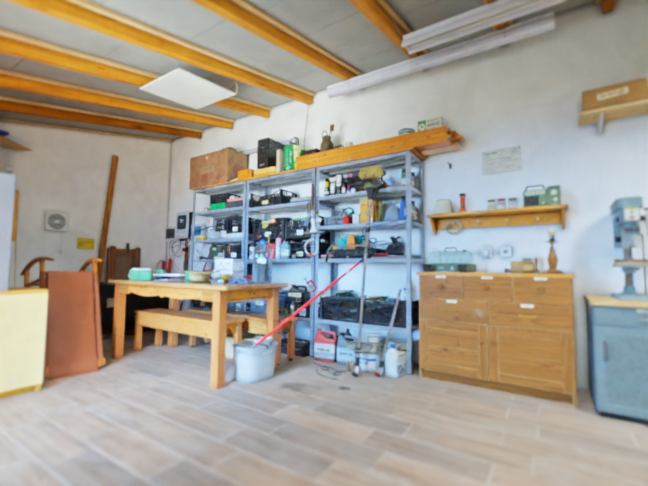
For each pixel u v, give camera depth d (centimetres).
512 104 302.0
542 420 208.7
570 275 234.7
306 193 420.3
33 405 221.8
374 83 340.9
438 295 282.4
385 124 368.0
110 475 148.5
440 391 256.7
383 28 259.2
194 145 549.6
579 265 268.9
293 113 439.8
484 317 262.6
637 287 249.6
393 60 348.3
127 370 299.3
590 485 145.5
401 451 171.0
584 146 271.9
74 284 309.4
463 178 320.6
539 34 294.0
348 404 229.8
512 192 297.6
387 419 207.4
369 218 314.5
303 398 239.5
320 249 377.5
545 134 286.9
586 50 275.2
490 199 295.9
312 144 420.0
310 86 397.5
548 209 269.9
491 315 260.0
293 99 400.1
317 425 198.4
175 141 579.1
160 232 564.4
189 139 557.9
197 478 147.1
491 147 309.1
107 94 354.8
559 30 286.1
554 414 217.7
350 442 179.3
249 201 432.6
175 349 378.0
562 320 235.9
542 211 279.1
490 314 260.4
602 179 264.5
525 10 239.2
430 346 283.9
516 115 299.7
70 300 302.8
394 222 313.2
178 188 565.9
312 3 239.4
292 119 440.1
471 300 269.6
